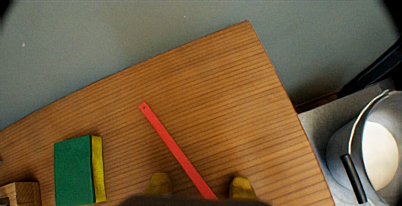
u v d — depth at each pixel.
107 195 0.222
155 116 0.233
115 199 0.219
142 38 0.241
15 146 0.271
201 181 0.204
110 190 0.223
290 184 0.188
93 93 0.262
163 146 0.223
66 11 0.171
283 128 0.202
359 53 0.542
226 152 0.208
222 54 0.237
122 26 0.213
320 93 0.919
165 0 0.199
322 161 0.554
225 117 0.217
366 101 0.566
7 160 0.269
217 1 0.222
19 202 0.204
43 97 0.281
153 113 0.234
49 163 0.249
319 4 0.275
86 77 0.276
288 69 0.494
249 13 0.257
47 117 0.269
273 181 0.192
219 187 0.200
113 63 0.268
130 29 0.221
